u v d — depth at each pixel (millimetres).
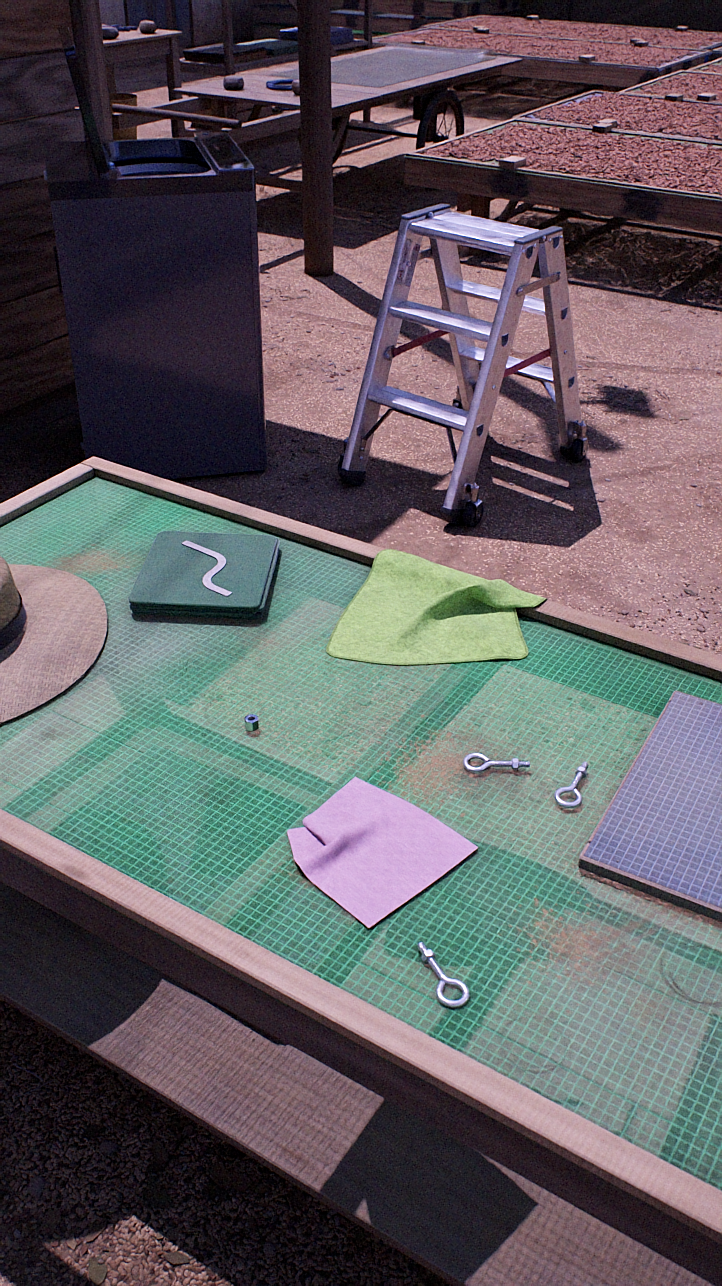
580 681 1570
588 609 2989
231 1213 1639
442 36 9503
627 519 3407
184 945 1172
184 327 3320
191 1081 1533
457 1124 1086
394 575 1782
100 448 3460
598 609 2990
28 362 3921
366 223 6222
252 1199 1656
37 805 1351
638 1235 1013
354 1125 1482
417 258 3385
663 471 3682
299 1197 1659
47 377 4017
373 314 4952
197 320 3318
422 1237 1362
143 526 1925
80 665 1575
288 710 1512
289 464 3699
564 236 6040
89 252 3142
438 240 3430
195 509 1976
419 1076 1050
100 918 1279
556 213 6444
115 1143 1723
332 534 1870
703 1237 964
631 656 1619
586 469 3689
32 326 3886
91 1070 1831
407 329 4795
